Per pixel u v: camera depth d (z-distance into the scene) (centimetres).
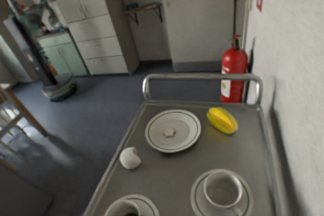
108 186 47.1
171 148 51.7
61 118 225.5
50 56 290.6
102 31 229.7
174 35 219.6
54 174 156.1
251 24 100.6
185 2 188.6
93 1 202.2
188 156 50.0
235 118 57.5
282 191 43.0
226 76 59.4
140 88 242.8
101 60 266.5
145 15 242.0
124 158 48.9
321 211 25.7
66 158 169.2
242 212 34.6
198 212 36.3
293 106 40.8
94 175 148.4
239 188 34.6
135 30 263.0
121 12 234.8
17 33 194.7
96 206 43.0
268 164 42.0
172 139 55.4
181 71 255.7
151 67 286.4
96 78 297.0
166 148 52.0
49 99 256.1
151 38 265.7
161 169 48.4
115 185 47.0
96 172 150.5
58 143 188.6
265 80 68.7
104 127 194.9
